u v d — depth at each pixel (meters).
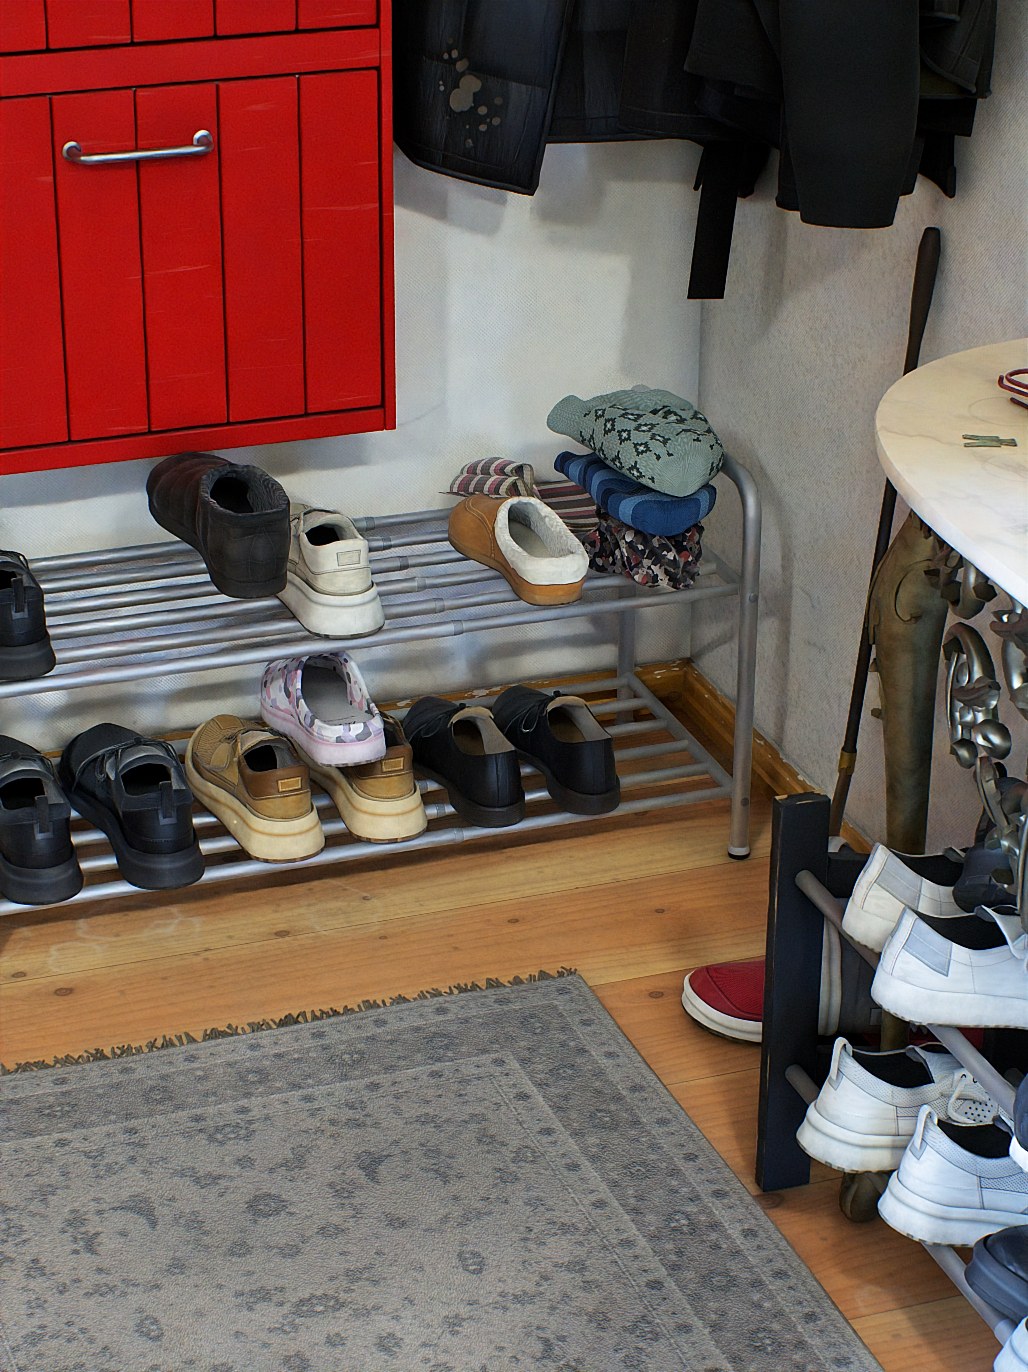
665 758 3.495
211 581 3.161
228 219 3.008
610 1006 2.998
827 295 3.107
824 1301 2.558
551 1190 2.702
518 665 3.534
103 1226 2.649
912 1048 2.529
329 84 2.988
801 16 2.552
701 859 3.275
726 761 3.489
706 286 2.989
